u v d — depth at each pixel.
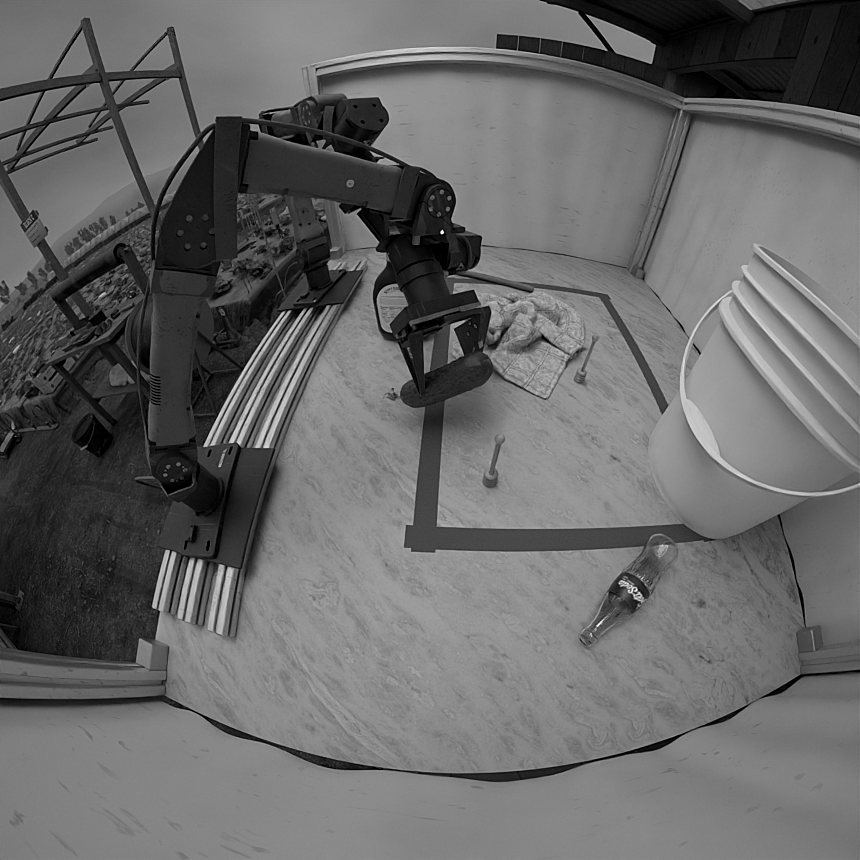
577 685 0.294
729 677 0.270
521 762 0.243
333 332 0.625
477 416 0.501
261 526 0.390
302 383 0.524
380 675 0.300
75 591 0.839
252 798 0.126
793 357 0.170
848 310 0.186
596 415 0.513
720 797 0.100
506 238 0.887
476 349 0.409
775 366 0.194
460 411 0.506
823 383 0.149
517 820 0.151
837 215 0.172
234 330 1.895
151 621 0.884
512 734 0.264
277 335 0.594
